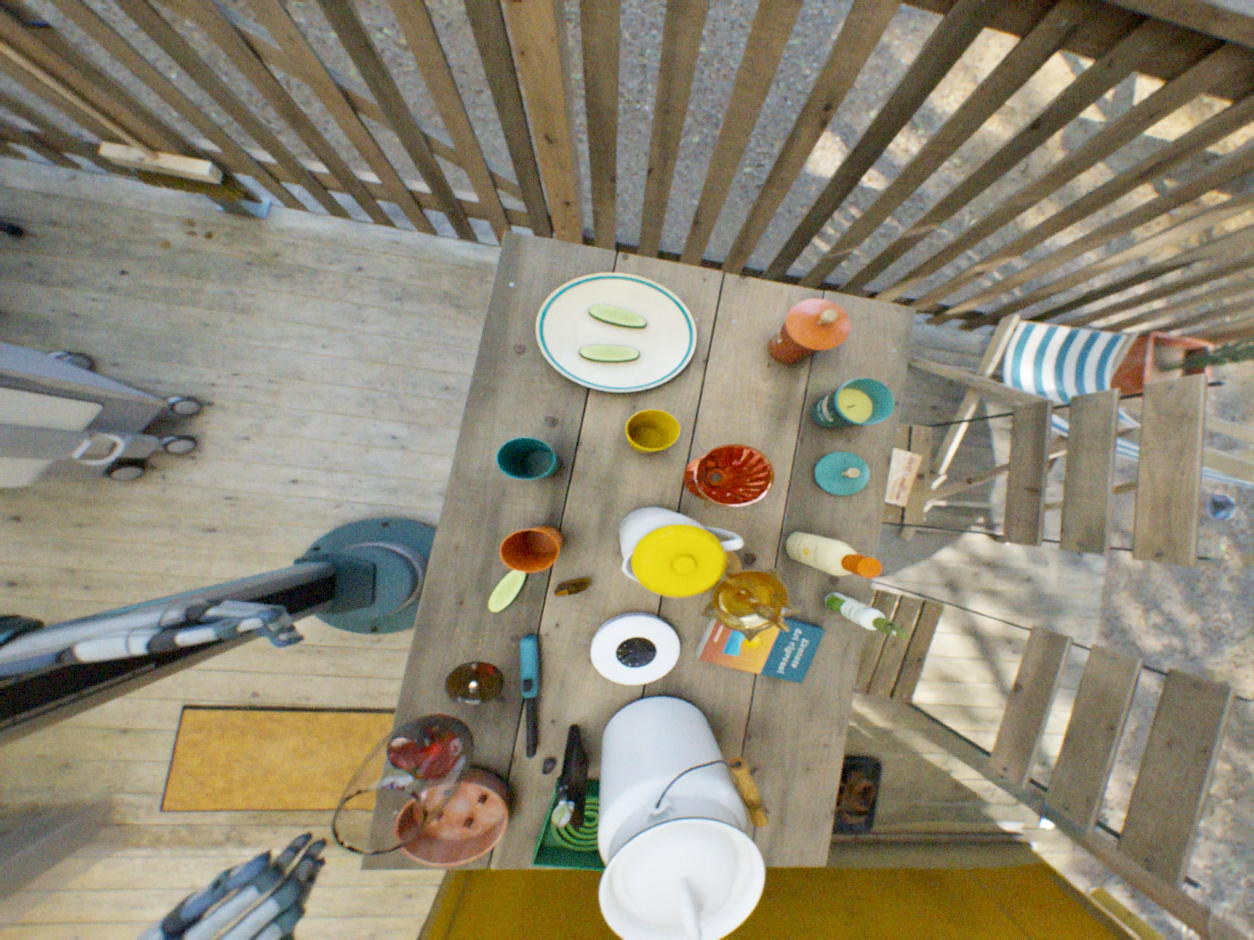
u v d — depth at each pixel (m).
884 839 1.353
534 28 0.607
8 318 1.088
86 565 1.094
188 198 1.155
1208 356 1.139
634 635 0.512
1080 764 0.629
